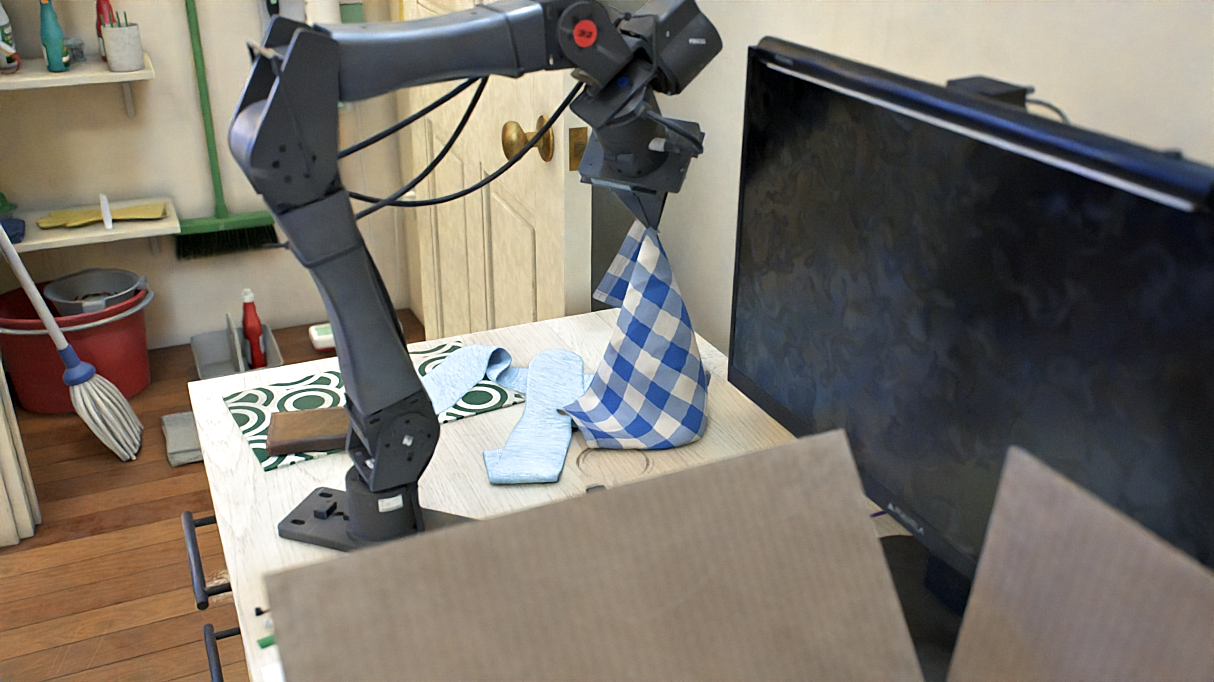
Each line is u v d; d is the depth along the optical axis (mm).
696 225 1512
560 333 1387
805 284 891
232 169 2912
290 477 1072
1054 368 657
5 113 2632
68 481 2399
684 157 986
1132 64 822
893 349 799
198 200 2907
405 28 802
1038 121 593
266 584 529
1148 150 535
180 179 2866
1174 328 574
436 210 2150
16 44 2584
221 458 1103
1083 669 524
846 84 737
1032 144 594
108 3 2541
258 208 2983
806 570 622
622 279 1148
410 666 539
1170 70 794
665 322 1108
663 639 584
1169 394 584
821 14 1167
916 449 794
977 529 748
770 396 975
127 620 1978
